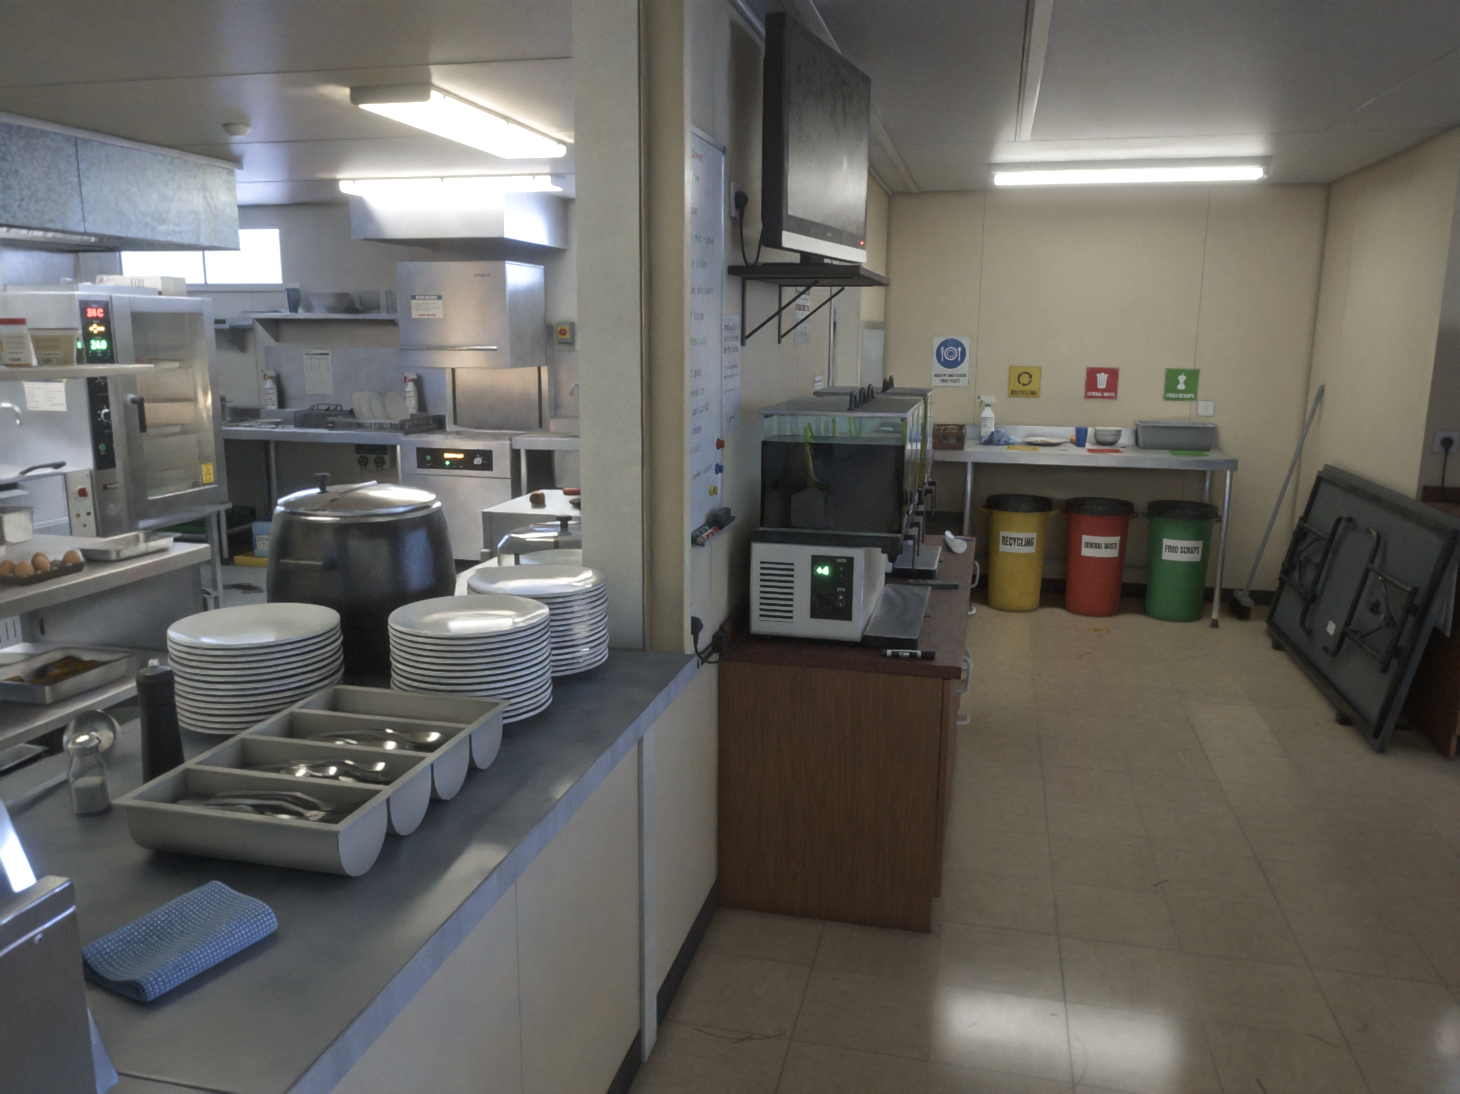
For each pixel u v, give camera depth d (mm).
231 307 7670
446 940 1196
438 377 7399
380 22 2941
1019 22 2900
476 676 1770
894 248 6561
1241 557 6435
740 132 2834
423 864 1326
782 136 2701
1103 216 6262
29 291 5029
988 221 6410
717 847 3019
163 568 3164
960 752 4167
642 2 1981
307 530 1938
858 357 5463
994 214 6395
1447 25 2902
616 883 2167
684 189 2023
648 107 2045
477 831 1414
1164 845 3425
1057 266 6369
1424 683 4398
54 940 838
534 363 6906
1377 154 5004
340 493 2013
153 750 1517
